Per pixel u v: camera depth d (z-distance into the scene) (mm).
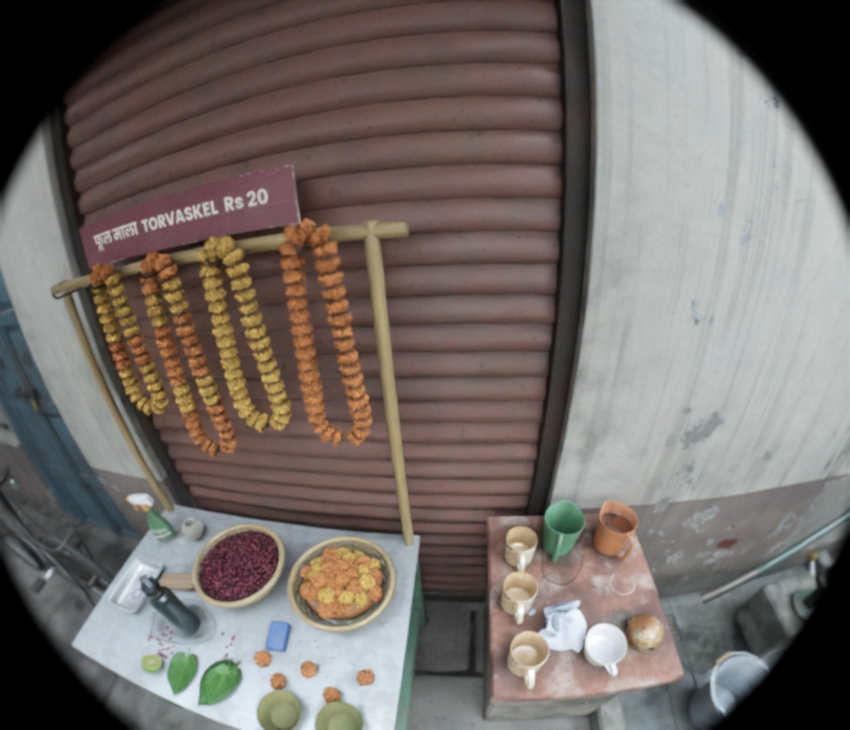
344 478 1176
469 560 1338
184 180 745
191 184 742
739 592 1224
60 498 1668
